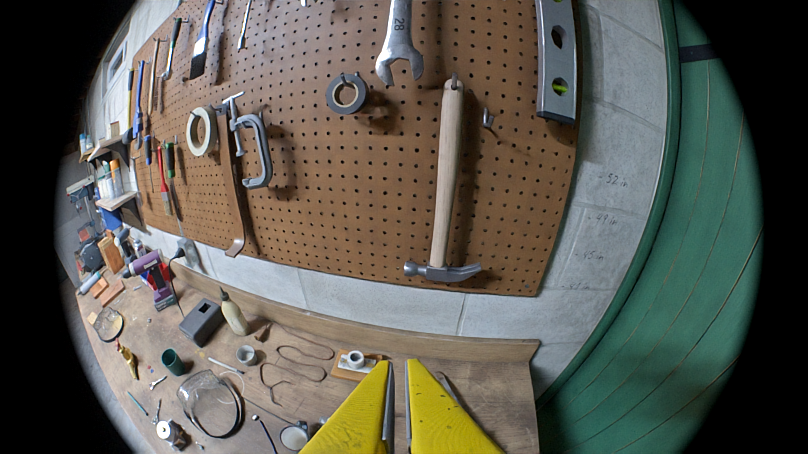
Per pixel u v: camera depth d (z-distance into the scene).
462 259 0.454
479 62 0.302
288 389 0.473
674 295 0.272
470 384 0.530
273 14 0.286
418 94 0.340
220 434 0.286
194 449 0.205
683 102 0.211
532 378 0.653
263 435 0.335
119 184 0.525
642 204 0.358
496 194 0.390
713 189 0.168
